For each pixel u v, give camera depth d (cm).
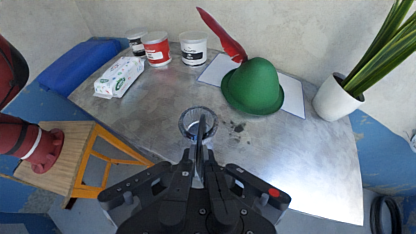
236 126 34.3
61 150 32.5
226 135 32.7
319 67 42.7
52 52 51.9
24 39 31.8
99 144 112.7
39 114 56.0
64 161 30.8
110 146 113.0
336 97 29.7
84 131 37.6
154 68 46.3
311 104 41.5
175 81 42.4
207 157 11.9
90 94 38.0
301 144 32.4
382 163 60.1
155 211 5.6
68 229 65.4
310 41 37.0
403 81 24.6
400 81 25.5
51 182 26.2
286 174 27.9
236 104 37.9
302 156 30.5
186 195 6.3
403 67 21.9
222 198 6.2
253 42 47.6
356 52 30.3
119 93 36.0
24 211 45.1
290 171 28.3
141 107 35.8
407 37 10.0
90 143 38.4
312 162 29.7
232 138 32.3
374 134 49.3
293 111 38.6
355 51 30.3
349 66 35.4
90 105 35.3
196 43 38.6
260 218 5.7
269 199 7.3
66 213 72.1
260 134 33.4
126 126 32.1
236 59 31.8
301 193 25.5
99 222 75.7
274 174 27.9
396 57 14.9
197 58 43.8
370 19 20.4
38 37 39.1
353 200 23.7
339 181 26.7
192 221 5.4
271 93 33.6
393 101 32.0
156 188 9.3
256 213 6.1
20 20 25.1
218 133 32.8
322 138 33.9
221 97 39.5
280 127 35.0
